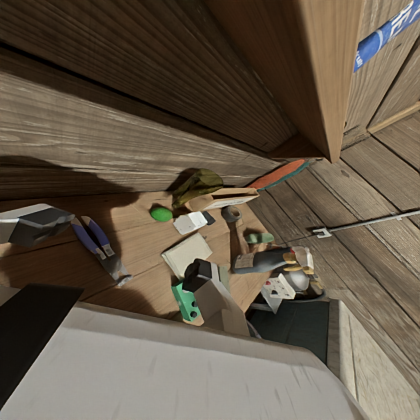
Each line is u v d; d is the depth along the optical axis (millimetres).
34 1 104
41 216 62
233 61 194
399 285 915
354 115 537
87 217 323
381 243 934
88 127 206
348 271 1070
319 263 1185
